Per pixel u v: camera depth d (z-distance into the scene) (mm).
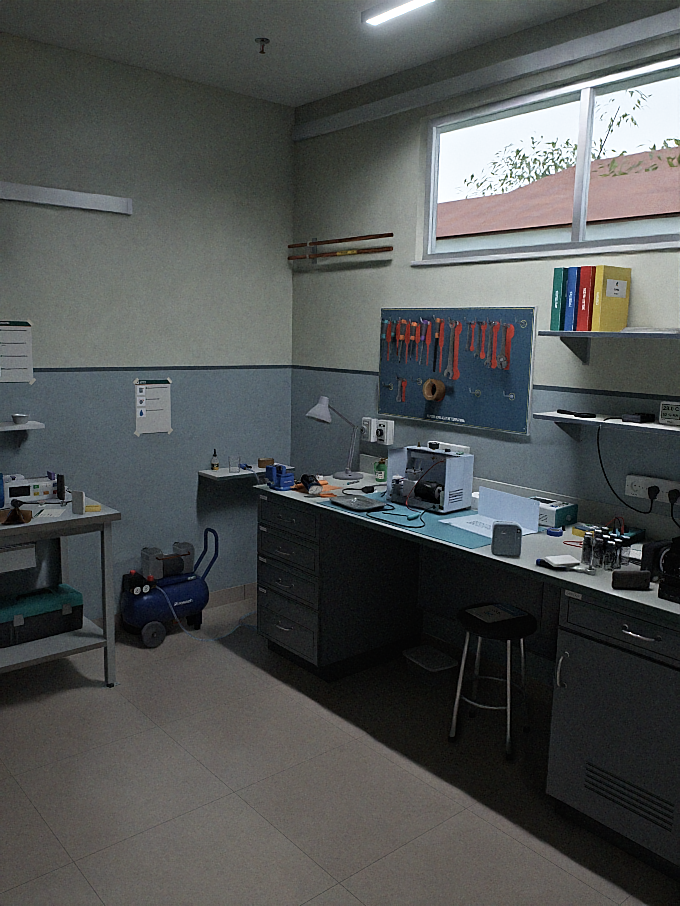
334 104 4281
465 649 3135
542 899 2311
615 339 3109
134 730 3222
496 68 3387
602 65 3049
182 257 4213
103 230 3907
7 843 2503
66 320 3848
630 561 2708
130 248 4013
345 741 3175
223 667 3841
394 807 2742
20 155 3601
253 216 4469
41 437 3848
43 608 3529
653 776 2354
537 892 2340
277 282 4643
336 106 4269
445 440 3864
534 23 3241
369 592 3791
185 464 4404
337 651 3703
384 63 3767
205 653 4002
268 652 4033
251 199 4445
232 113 4289
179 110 4083
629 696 2392
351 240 4193
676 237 2933
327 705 3477
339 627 3690
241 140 4349
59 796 2759
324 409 3927
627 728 2407
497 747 3157
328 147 4351
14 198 3573
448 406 3807
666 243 2903
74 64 3702
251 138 4389
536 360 3408
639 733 2377
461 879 2388
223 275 4395
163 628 4077
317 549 3556
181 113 4092
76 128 3750
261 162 4454
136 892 2300
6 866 2397
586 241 3225
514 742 3199
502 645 3697
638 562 2698
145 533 4300
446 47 3537
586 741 2527
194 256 4259
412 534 3023
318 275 4518
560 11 3115
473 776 2946
